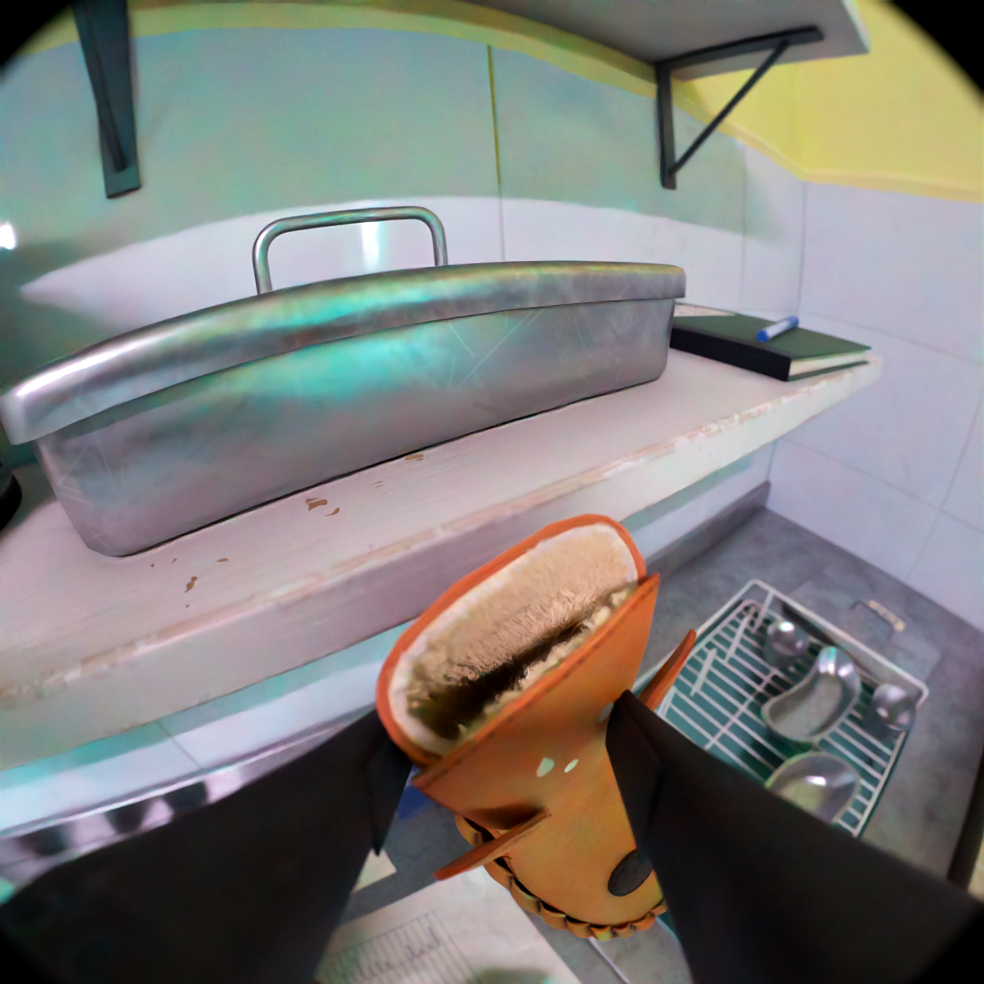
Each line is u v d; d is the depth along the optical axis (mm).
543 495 106
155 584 82
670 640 554
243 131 181
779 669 477
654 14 195
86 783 281
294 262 240
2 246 129
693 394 168
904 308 444
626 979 217
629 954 236
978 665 375
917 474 509
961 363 389
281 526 100
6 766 52
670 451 127
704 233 418
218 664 76
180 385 80
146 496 85
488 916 283
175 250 196
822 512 703
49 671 57
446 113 236
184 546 94
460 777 60
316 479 112
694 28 203
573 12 207
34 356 168
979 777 263
